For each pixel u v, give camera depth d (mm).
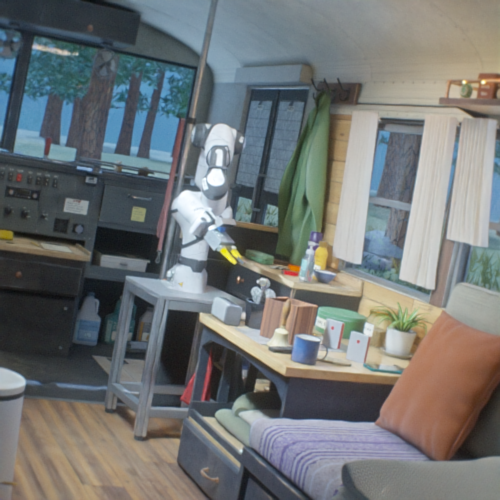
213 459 3157
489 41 3053
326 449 2466
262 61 4842
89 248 5079
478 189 3064
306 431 2614
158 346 3664
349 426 2756
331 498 2111
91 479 3161
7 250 4604
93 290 5406
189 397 3561
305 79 4381
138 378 4718
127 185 5106
